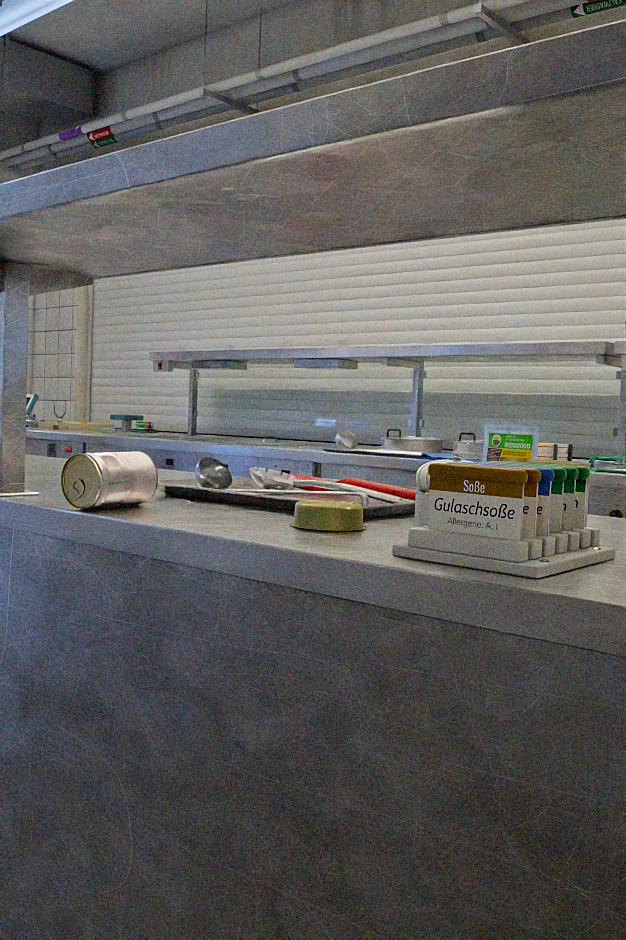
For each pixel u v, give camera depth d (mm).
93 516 1099
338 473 3266
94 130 4990
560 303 3577
